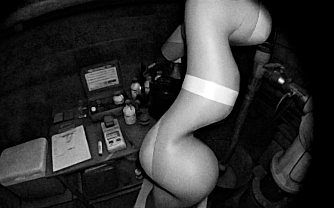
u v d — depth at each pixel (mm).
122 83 1125
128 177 1181
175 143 384
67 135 895
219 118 335
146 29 1504
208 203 1246
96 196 1112
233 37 299
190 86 334
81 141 852
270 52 620
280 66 564
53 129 953
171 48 673
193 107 332
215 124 877
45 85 1531
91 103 1055
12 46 1147
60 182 957
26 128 1563
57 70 1487
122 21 1405
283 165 640
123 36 1487
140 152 466
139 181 1184
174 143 384
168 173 376
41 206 927
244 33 274
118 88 1117
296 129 1121
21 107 1498
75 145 833
